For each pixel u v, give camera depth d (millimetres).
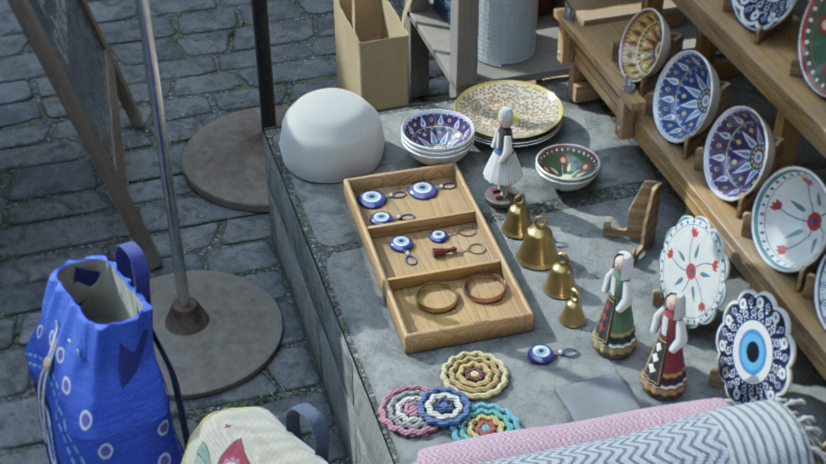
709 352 1983
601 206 2279
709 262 1947
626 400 1881
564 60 2451
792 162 2121
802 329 1821
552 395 1911
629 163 2382
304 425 2229
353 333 2023
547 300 2079
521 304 2028
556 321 2039
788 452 1548
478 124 2427
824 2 2007
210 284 2484
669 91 2214
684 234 2003
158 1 3434
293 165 2337
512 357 1975
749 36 2149
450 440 1842
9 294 2502
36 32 2209
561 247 2186
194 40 3272
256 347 2350
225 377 2295
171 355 2325
